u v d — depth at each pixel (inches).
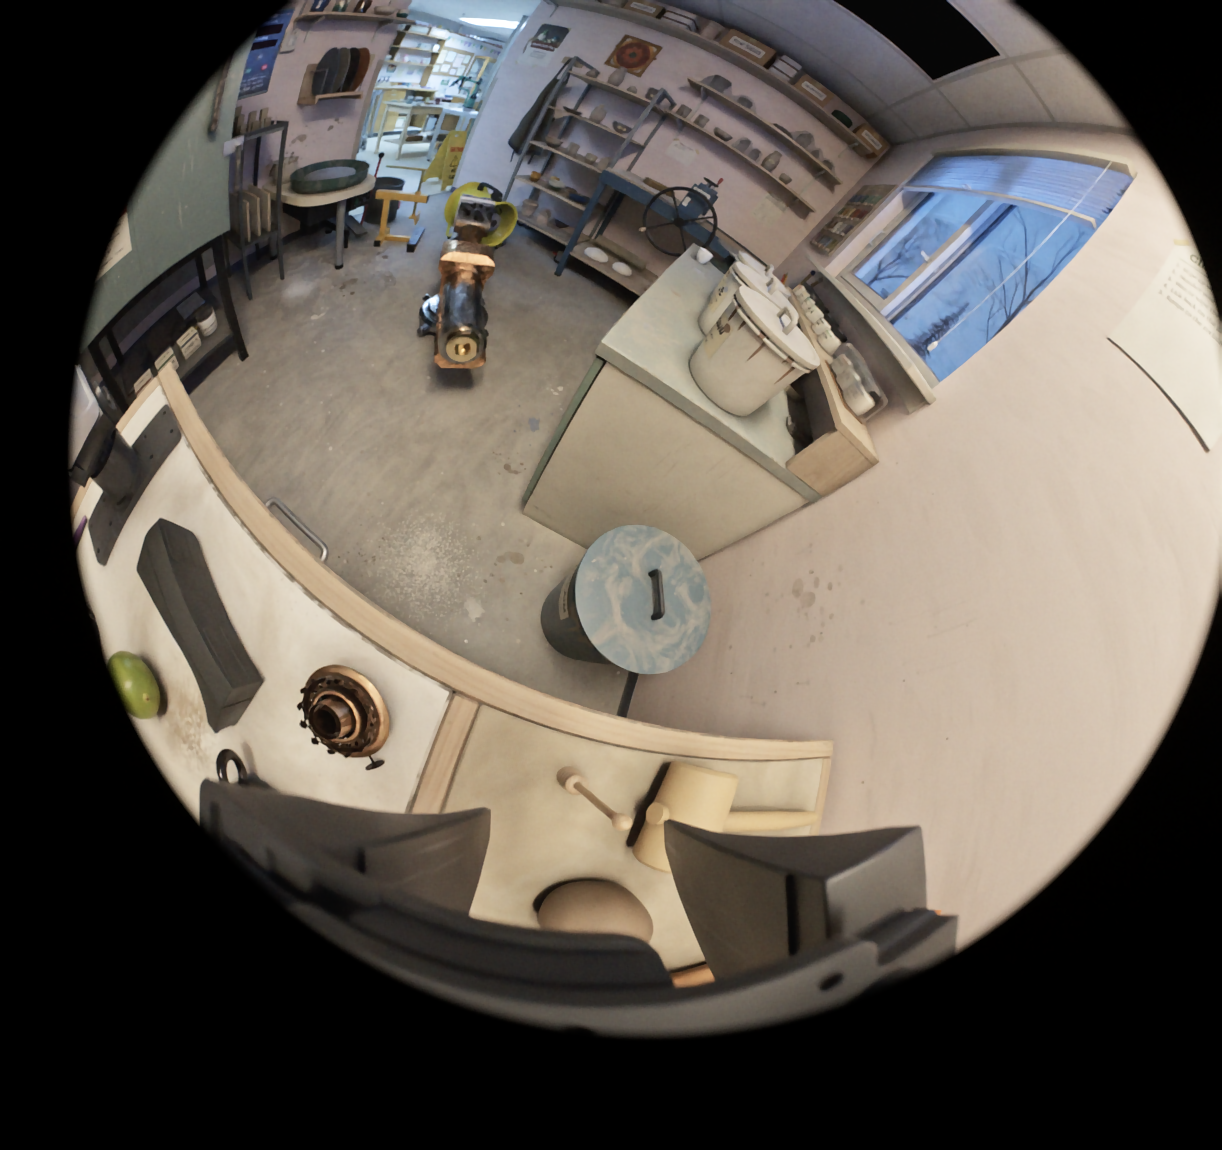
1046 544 8.48
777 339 19.95
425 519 35.66
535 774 6.97
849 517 24.13
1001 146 12.00
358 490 31.70
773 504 30.38
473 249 41.60
